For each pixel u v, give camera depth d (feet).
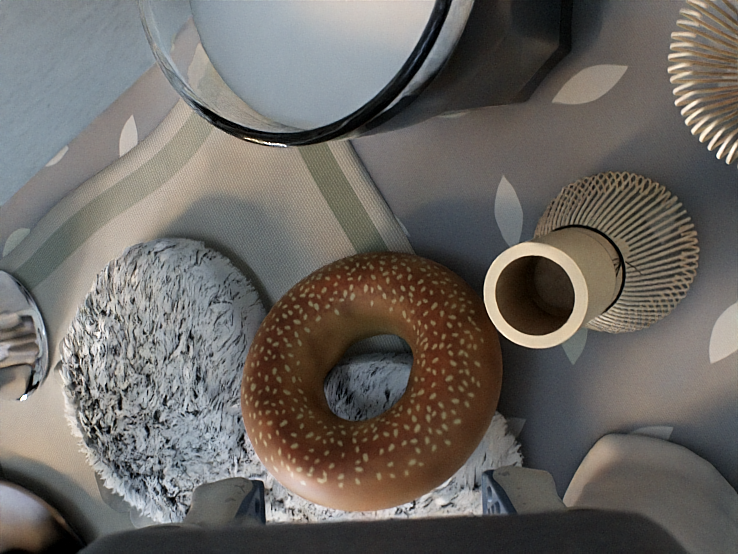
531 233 1.074
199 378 1.241
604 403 1.063
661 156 0.987
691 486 0.942
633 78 0.989
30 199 1.493
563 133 1.036
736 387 0.986
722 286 0.977
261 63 0.759
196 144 1.299
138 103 1.345
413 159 1.136
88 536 1.551
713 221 0.971
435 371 0.981
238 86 0.773
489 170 1.088
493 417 1.094
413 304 1.037
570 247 0.735
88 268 1.447
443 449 0.953
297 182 1.224
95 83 2.423
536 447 1.115
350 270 1.091
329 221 1.208
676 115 0.973
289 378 1.055
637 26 0.978
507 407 1.126
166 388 1.242
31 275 1.510
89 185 1.416
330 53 0.724
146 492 1.300
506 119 1.067
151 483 1.287
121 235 1.401
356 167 1.175
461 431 0.958
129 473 1.323
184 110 1.300
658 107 0.981
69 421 1.384
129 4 2.132
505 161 1.076
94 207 1.419
